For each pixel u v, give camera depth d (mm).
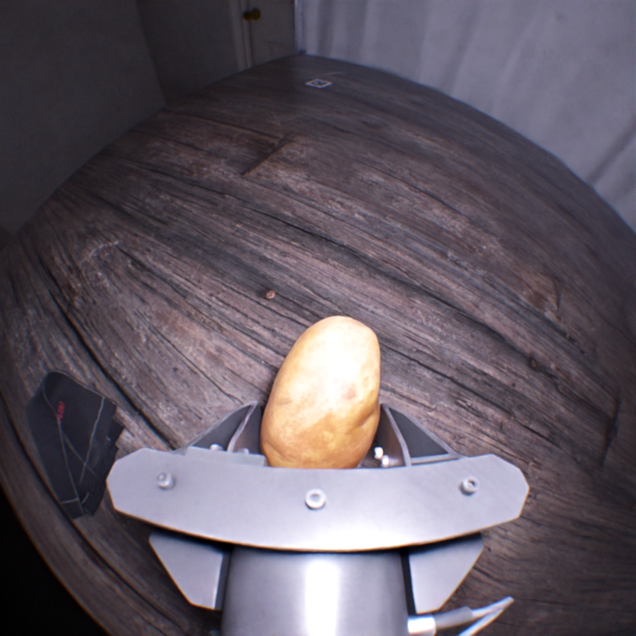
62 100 782
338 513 50
